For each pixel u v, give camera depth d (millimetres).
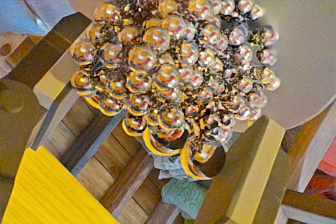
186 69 123
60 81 124
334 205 983
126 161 3044
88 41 115
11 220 252
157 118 125
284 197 1053
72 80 122
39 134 131
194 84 129
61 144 2754
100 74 126
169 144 141
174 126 119
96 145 2712
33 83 126
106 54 116
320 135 1130
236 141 159
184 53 117
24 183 254
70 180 271
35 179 258
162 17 124
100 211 285
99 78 126
